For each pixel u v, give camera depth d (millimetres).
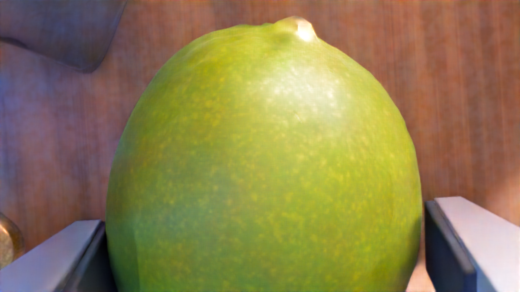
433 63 179
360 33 179
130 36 180
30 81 181
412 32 178
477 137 179
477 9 178
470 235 128
